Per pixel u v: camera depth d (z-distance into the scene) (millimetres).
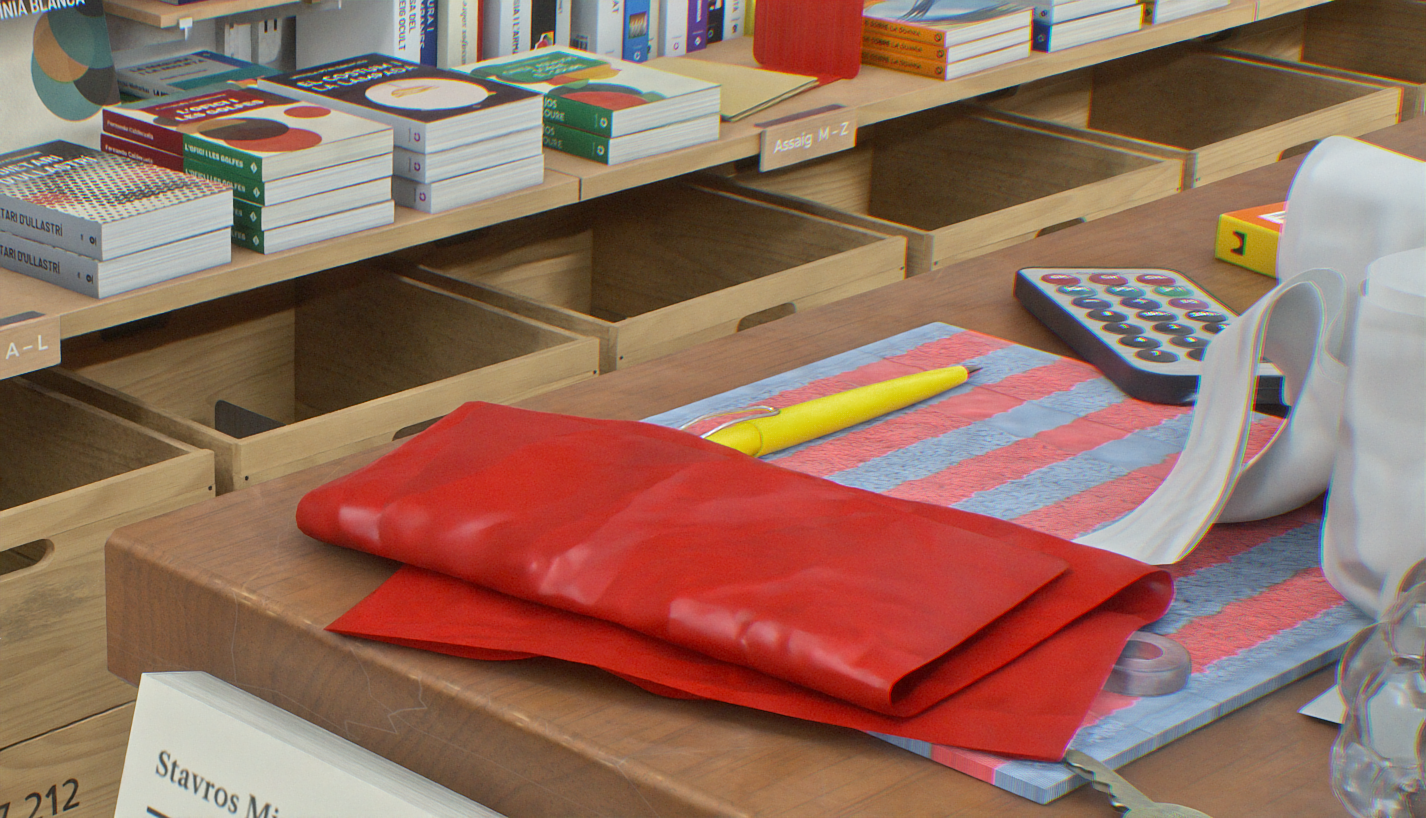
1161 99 3824
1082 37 3198
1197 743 738
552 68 2924
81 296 2454
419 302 2949
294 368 3119
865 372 972
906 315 1037
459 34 2960
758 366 991
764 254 3197
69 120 2747
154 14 2742
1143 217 1140
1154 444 911
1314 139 3501
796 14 3093
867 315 1037
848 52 3067
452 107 2673
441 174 2657
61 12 2738
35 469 2714
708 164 2864
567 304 3378
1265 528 851
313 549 854
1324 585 814
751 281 2943
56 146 2633
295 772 790
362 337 3025
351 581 833
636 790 730
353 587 829
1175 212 1145
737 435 893
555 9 3033
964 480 886
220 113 2653
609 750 739
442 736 778
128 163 2582
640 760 732
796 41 3102
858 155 3610
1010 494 876
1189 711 745
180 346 3014
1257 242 1073
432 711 779
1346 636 784
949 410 940
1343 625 790
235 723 806
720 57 3165
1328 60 4132
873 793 716
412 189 2665
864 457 904
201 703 815
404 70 2794
